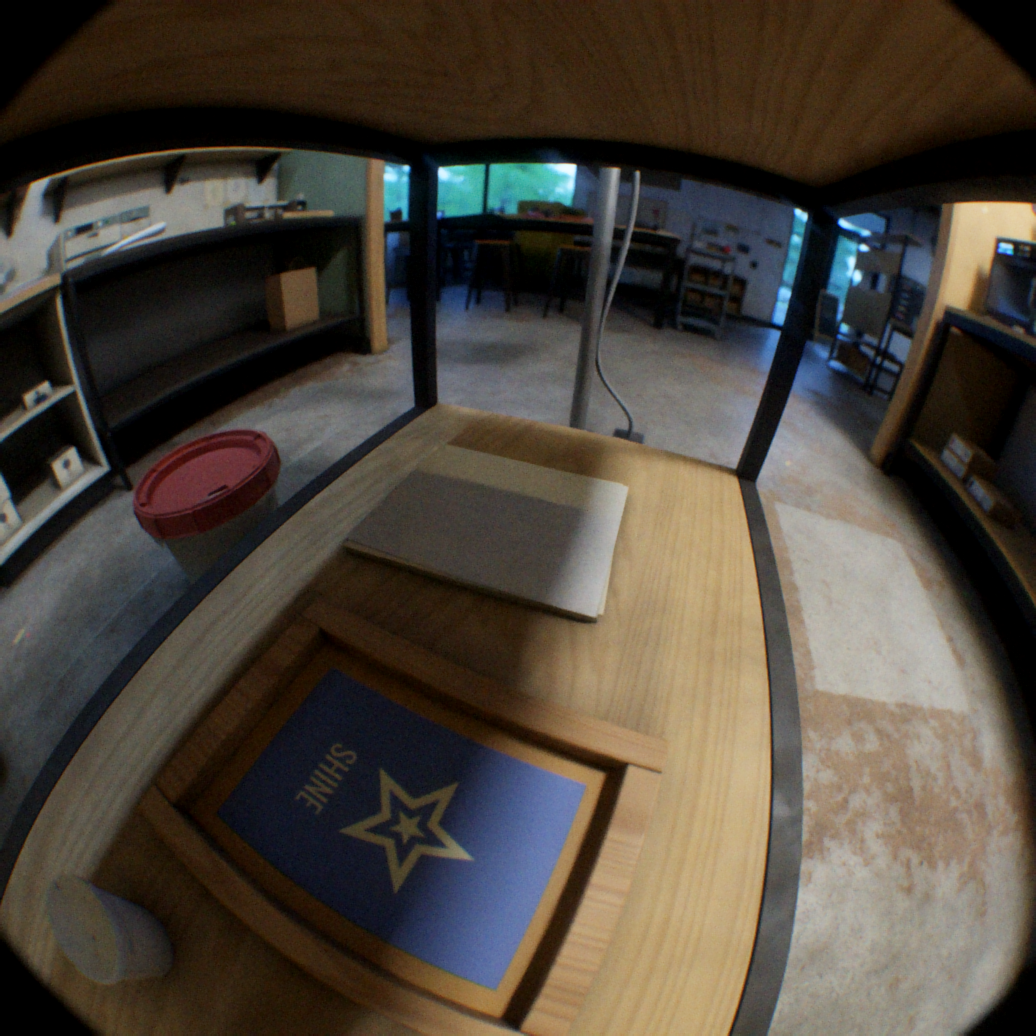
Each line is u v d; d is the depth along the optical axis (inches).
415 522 20.95
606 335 111.81
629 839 9.39
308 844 8.88
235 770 10.16
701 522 23.81
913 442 52.16
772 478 50.92
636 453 30.14
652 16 4.40
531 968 6.72
